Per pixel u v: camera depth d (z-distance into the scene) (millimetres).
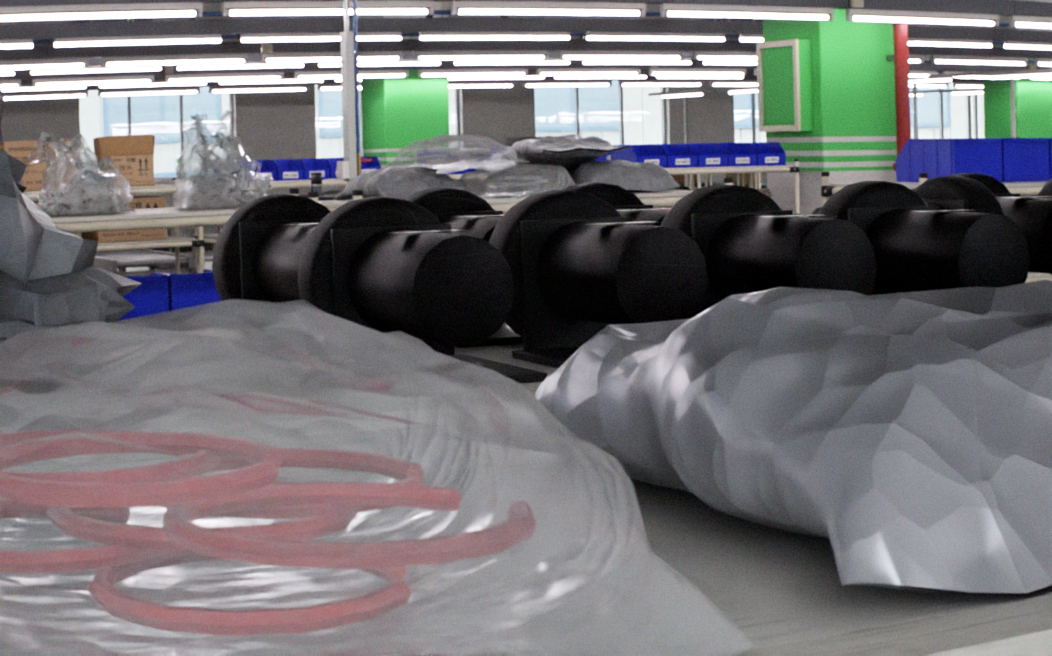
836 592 712
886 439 704
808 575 743
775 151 12175
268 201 1737
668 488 946
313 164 11063
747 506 760
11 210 1439
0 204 1435
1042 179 6415
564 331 1565
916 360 735
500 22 14033
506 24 14053
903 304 807
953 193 1890
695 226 1617
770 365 765
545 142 5658
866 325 800
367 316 1476
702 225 1619
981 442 719
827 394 745
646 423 848
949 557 678
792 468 724
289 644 659
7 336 1407
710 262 1615
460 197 1815
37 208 1523
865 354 750
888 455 697
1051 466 715
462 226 1725
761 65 12748
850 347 757
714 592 721
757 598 708
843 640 640
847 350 757
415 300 1359
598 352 893
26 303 1420
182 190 10468
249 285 1722
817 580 733
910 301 809
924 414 715
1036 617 655
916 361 734
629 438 865
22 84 19747
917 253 1603
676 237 1437
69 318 1454
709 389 773
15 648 653
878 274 1662
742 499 758
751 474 747
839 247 1507
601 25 14369
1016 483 708
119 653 647
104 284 1508
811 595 709
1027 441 722
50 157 10288
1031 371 756
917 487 690
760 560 774
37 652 648
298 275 1522
